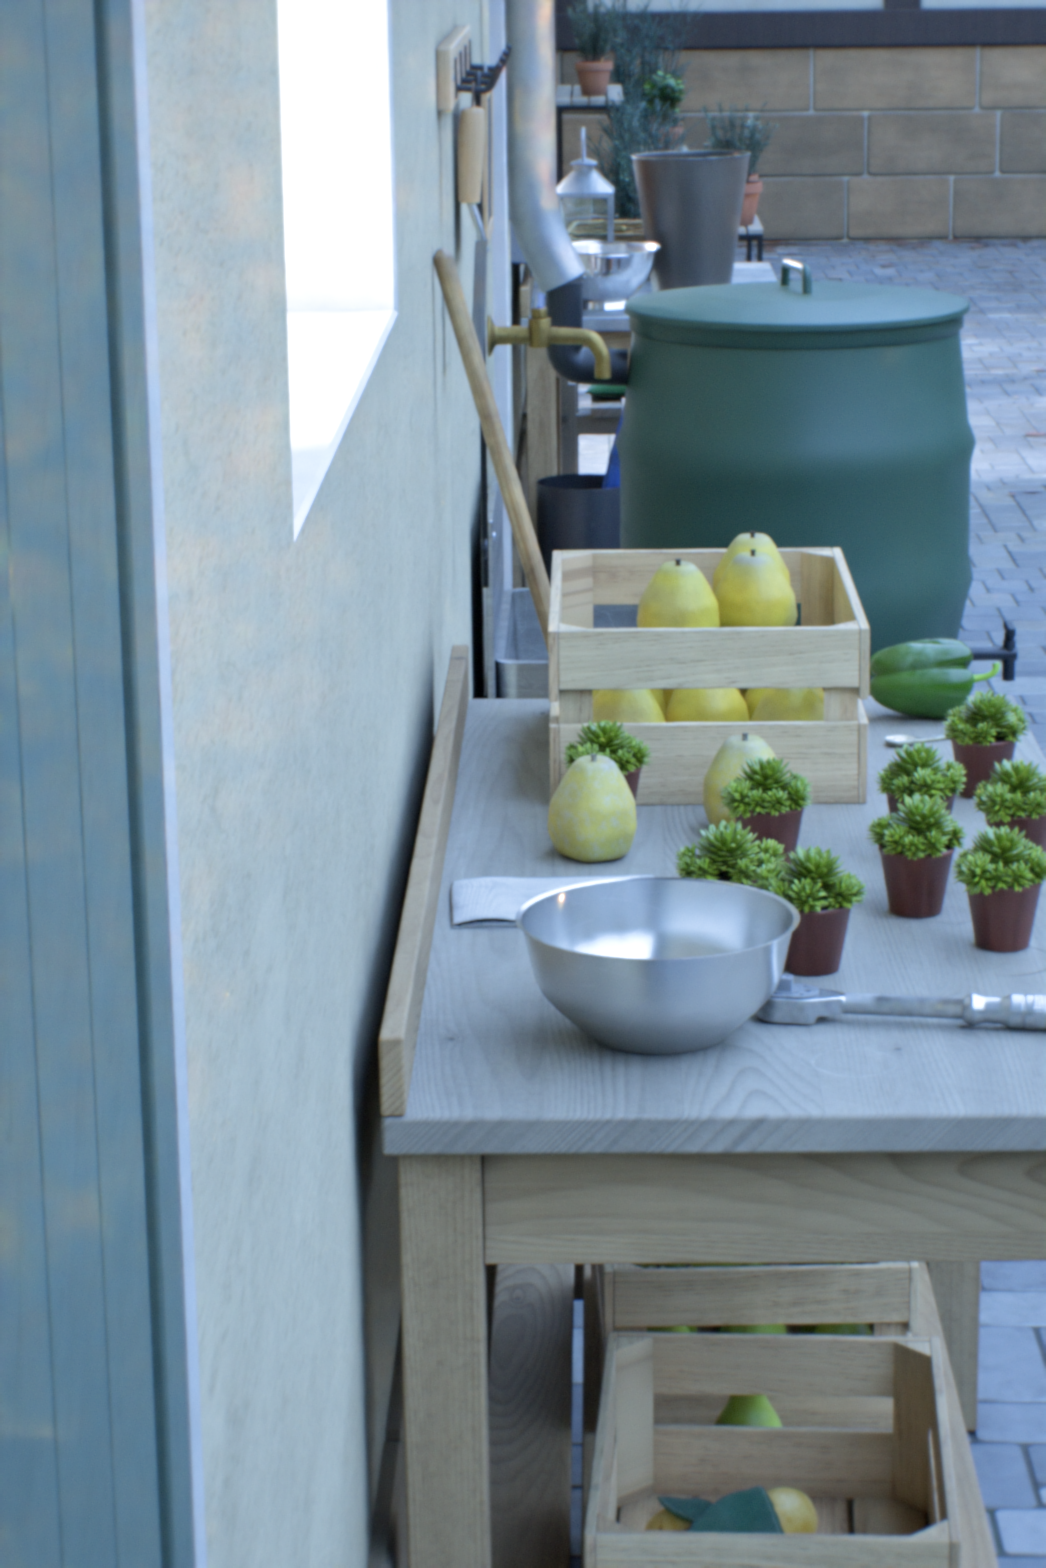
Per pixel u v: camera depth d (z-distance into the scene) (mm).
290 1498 1956
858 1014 2648
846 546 5348
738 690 3472
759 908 2667
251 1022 1760
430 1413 2539
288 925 1971
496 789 3344
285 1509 1925
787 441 5308
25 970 1132
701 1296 3294
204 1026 1552
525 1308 3632
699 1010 2532
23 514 1136
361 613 2594
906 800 2911
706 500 5370
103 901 1311
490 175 4521
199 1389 1522
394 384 3037
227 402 1669
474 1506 2557
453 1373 2531
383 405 2879
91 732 1283
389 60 3041
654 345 5420
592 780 3070
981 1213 2515
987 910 2806
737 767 3138
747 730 3259
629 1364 3129
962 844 2907
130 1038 1383
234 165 1710
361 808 2578
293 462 2282
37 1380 1150
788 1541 2757
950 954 2815
